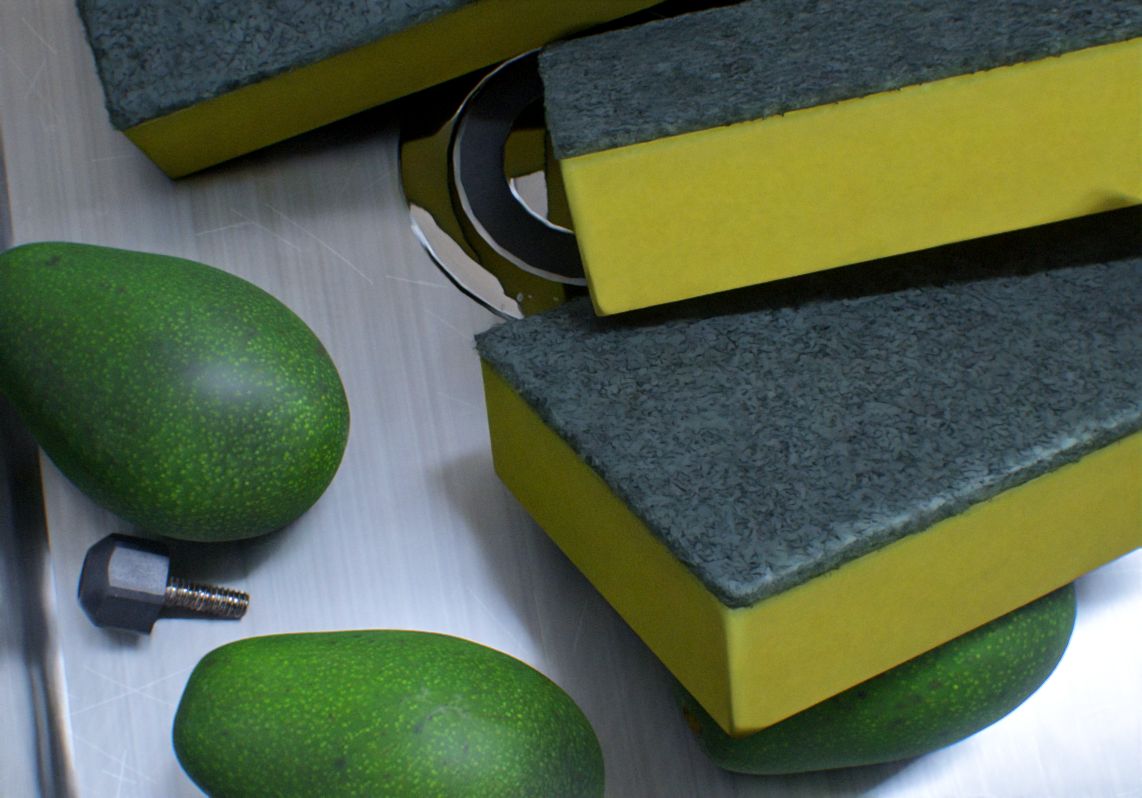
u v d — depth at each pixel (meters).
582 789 0.440
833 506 0.404
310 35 0.488
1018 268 0.461
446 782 0.425
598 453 0.419
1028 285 0.456
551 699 0.444
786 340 0.445
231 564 0.495
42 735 0.475
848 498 0.405
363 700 0.431
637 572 0.420
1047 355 0.437
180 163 0.518
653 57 0.482
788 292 0.459
